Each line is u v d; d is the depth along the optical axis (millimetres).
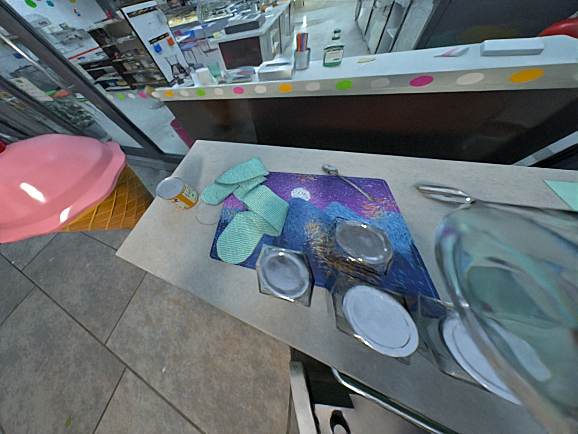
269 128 1079
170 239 451
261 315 311
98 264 1242
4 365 951
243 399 702
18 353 976
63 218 538
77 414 771
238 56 2242
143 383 793
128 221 829
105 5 7670
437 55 751
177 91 1051
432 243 329
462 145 780
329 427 526
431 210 368
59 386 846
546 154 1047
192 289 362
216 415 690
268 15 2601
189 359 814
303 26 4809
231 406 697
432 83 616
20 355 967
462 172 408
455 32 1196
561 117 585
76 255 1332
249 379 734
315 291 318
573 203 323
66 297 1131
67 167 559
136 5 2779
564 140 983
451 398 218
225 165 597
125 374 826
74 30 6679
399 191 409
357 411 544
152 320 948
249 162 557
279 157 568
